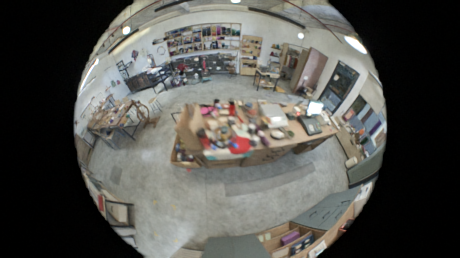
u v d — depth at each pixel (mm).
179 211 906
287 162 1488
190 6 1465
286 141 784
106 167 907
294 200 1015
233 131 797
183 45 2670
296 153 1491
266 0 1071
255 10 696
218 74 4181
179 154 1196
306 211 777
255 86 3388
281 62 3632
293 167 1413
